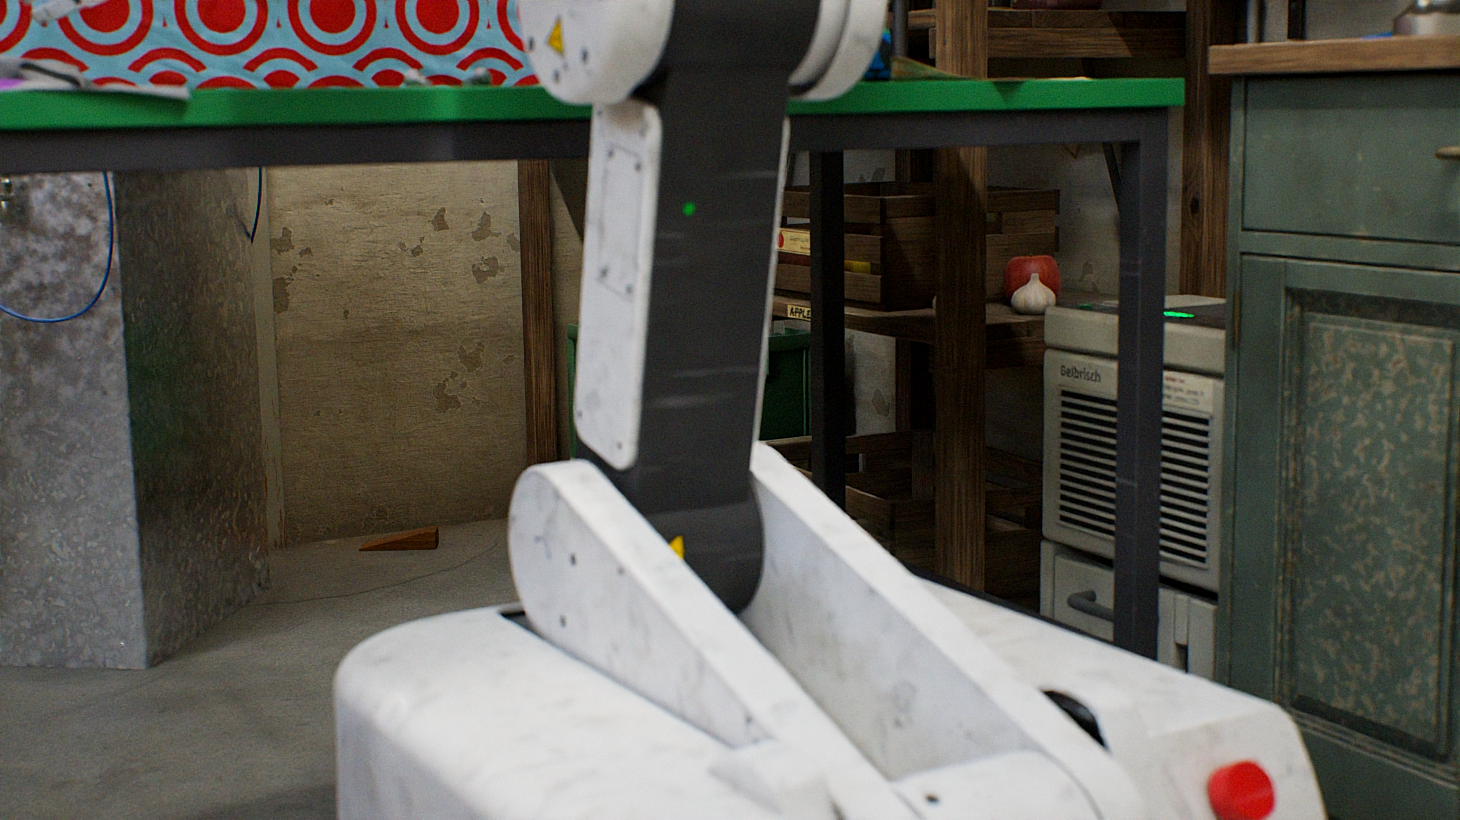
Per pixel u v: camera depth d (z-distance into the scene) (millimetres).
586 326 1382
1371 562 1705
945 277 2228
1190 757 1174
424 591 3014
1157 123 1775
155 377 2633
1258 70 1745
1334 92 1691
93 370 2556
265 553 3029
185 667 2624
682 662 1209
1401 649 1683
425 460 3451
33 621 2630
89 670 2618
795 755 1070
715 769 1102
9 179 2509
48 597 2620
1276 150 1761
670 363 1330
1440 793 1654
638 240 1296
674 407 1344
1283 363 1781
